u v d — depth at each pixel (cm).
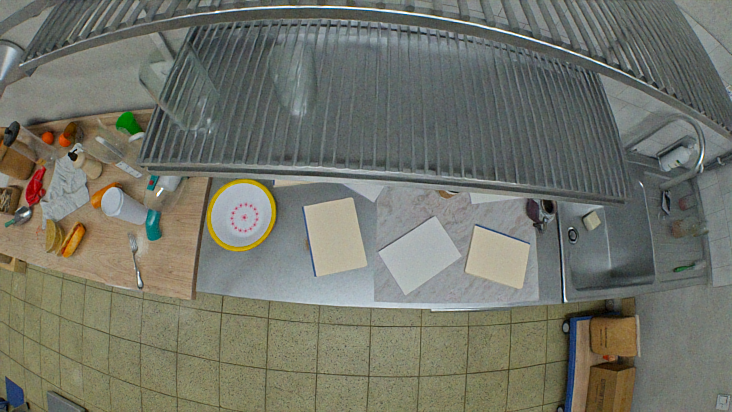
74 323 147.0
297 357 159.5
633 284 103.2
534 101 63.0
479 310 107.3
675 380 101.8
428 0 54.5
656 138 87.9
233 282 82.9
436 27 20.7
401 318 169.6
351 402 154.4
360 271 86.6
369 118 57.9
